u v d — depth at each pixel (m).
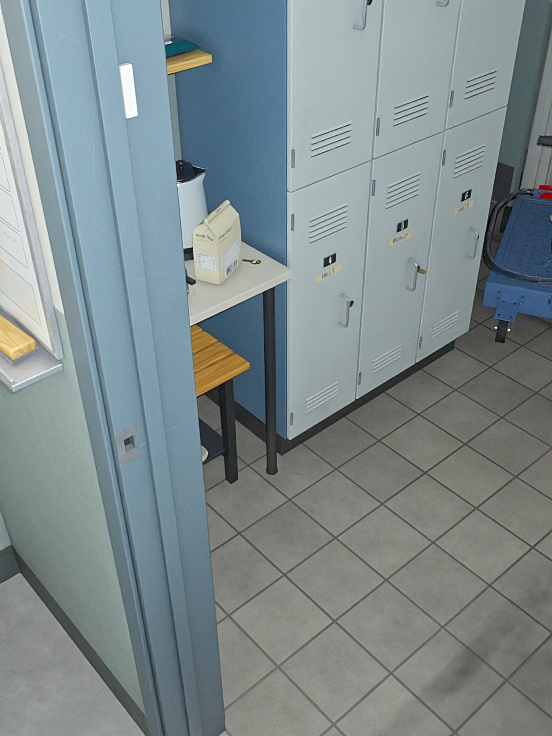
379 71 2.027
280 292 2.223
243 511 2.441
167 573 1.433
